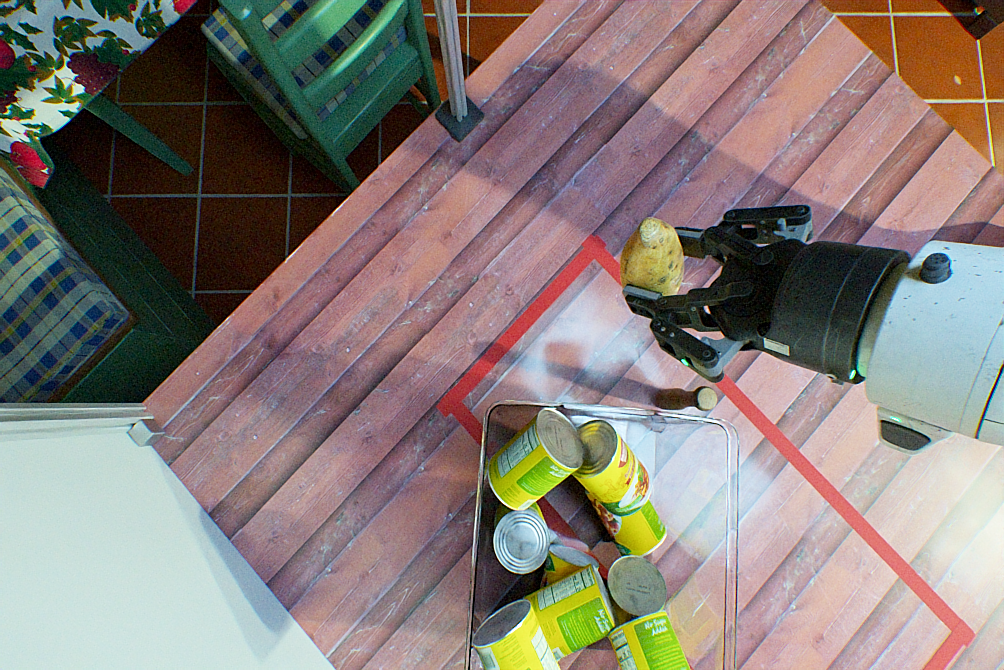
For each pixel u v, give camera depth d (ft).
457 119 2.411
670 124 2.469
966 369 0.663
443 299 2.360
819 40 2.528
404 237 2.391
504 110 2.469
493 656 1.544
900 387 0.744
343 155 3.618
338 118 3.446
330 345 2.330
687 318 1.131
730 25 2.532
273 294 2.354
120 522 1.800
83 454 1.895
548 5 2.534
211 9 5.131
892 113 2.487
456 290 2.365
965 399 0.676
